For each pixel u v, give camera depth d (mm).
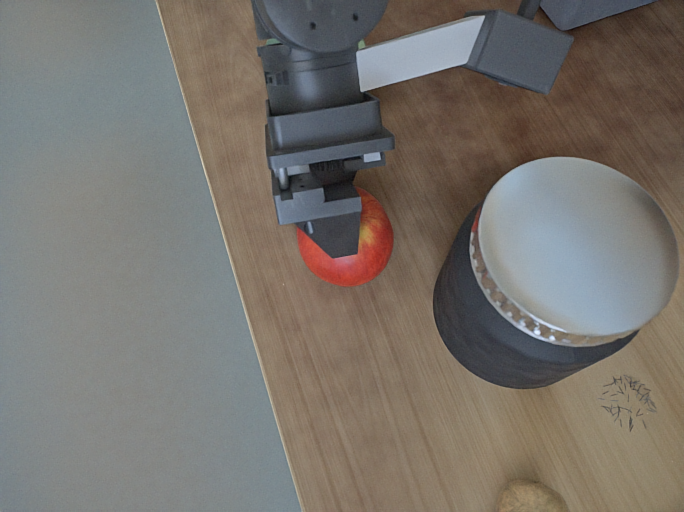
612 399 345
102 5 1728
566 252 260
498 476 326
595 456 331
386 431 337
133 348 1271
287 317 367
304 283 378
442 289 328
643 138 428
